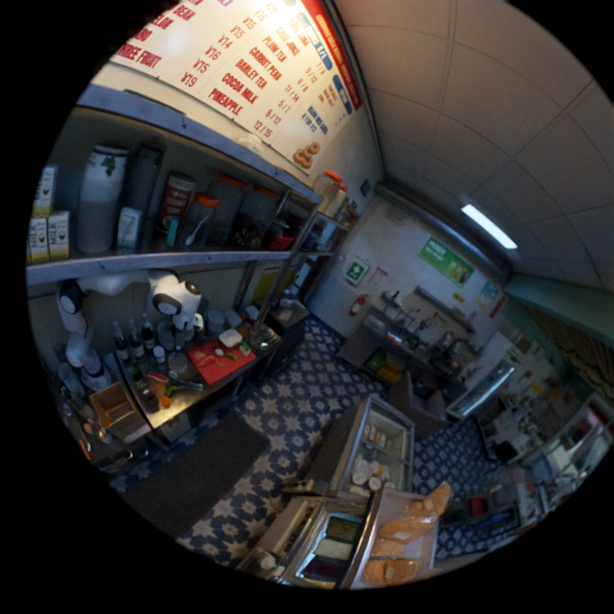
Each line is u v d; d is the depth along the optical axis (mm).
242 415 1182
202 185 613
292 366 2161
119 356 366
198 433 746
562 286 1085
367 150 1716
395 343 2492
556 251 952
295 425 1397
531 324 2250
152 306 601
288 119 735
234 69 298
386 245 2997
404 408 1593
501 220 1499
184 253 466
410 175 2178
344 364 2778
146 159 242
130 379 364
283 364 1935
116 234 250
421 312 2933
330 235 3089
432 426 1487
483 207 1591
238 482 558
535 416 1859
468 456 1541
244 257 780
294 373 2071
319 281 3400
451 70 408
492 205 1412
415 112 957
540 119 279
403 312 2808
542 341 2139
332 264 3299
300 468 954
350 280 3090
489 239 2169
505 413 1976
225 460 681
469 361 2718
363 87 893
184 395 574
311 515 311
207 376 768
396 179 2633
